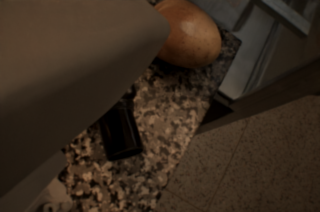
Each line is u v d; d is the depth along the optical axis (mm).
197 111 269
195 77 280
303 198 1318
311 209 1311
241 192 1245
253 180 1278
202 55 236
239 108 497
